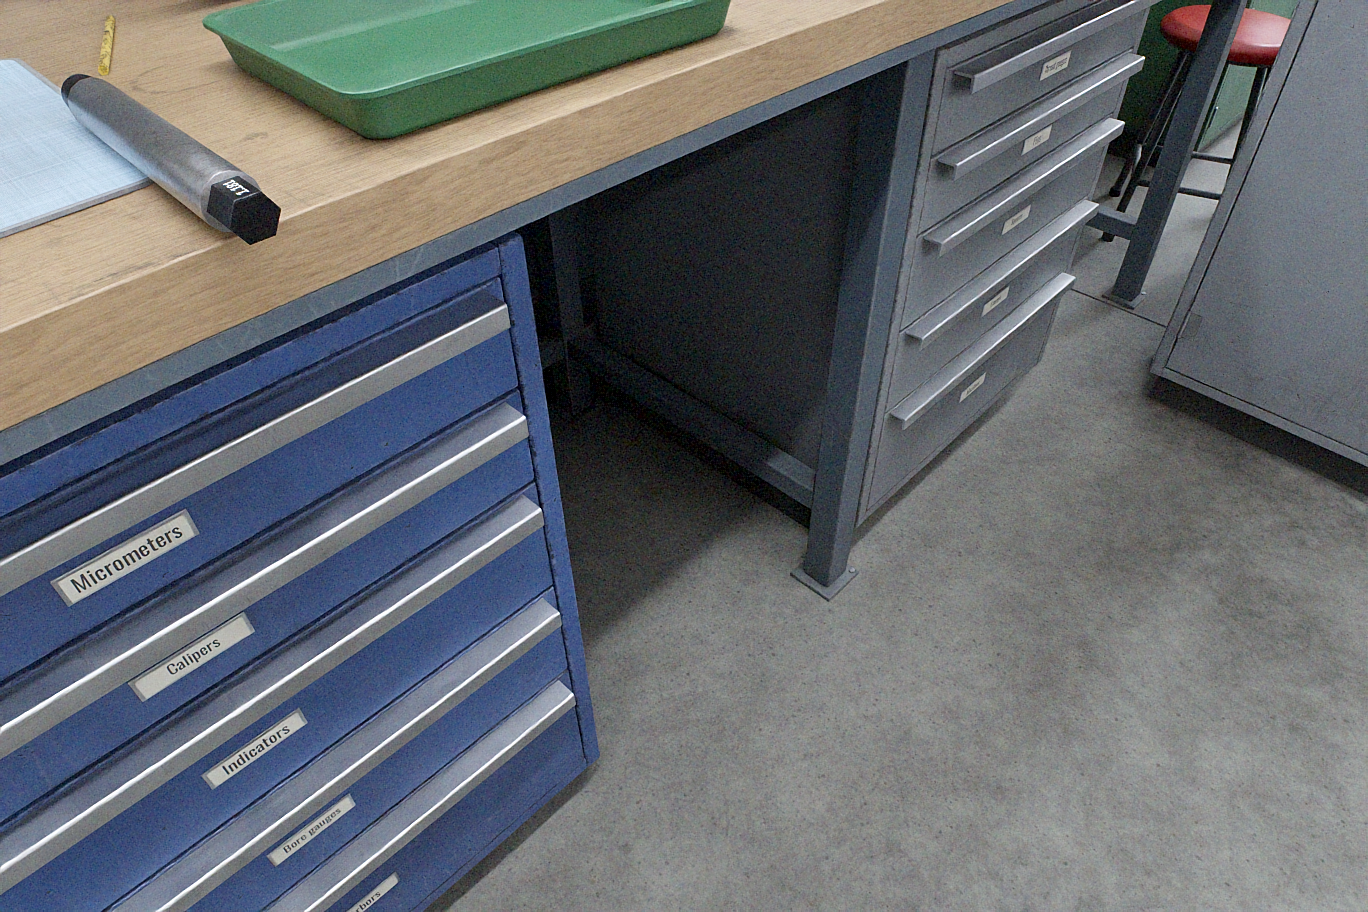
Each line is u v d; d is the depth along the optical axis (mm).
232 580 541
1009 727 1200
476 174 494
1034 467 1589
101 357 391
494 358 640
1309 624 1317
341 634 631
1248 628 1314
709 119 612
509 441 656
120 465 472
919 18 742
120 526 461
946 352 1298
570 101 533
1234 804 1107
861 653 1296
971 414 1529
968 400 1480
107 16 687
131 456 475
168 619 518
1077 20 1064
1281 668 1259
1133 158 2222
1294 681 1242
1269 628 1313
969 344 1355
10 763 503
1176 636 1307
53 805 533
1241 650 1285
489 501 711
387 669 716
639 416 1692
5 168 472
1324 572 1393
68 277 386
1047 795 1125
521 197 525
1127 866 1053
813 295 1189
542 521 732
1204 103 1673
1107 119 1337
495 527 709
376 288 482
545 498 763
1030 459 1605
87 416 399
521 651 801
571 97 538
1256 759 1153
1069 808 1111
